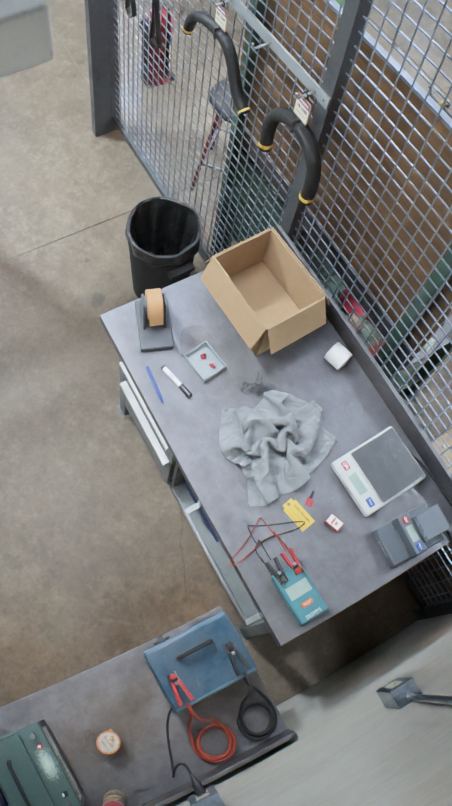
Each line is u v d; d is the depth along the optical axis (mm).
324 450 2116
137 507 2900
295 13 2123
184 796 1700
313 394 2229
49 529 2848
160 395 2224
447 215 1677
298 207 2363
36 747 1643
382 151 1997
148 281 3201
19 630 2616
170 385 2253
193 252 3037
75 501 2914
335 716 1781
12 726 1810
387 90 1864
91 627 2627
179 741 1788
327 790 1191
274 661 2539
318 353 2307
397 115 1867
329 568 1927
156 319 2246
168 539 2824
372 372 2214
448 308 1971
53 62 4348
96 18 3301
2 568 2755
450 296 1942
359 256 2339
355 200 2051
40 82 4252
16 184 3828
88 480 2965
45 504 2906
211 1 2379
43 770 1609
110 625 2631
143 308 2246
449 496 2011
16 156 3935
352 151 1960
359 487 2026
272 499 2022
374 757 1241
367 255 2289
